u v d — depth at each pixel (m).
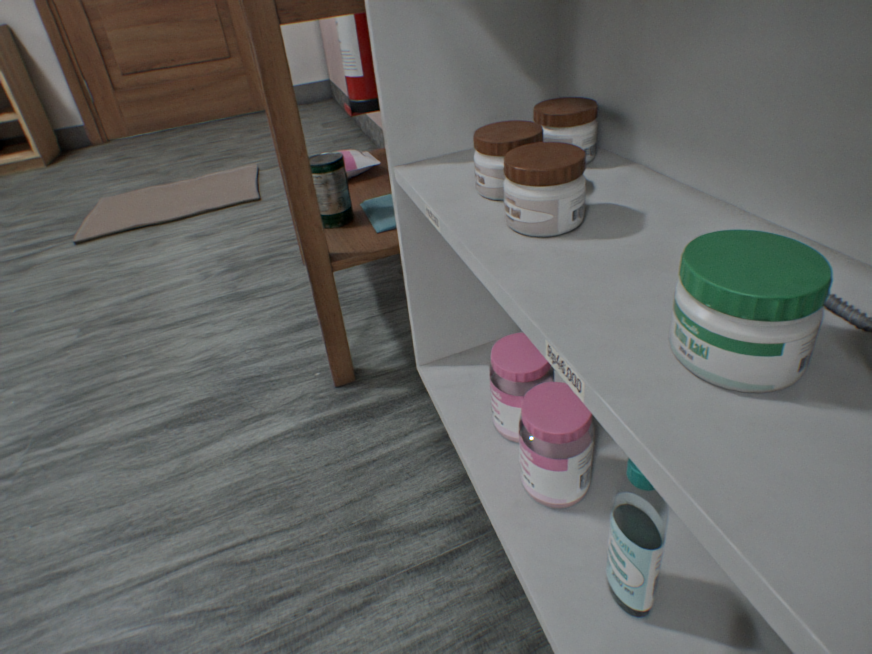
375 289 1.238
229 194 1.891
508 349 0.696
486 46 0.690
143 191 2.009
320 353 1.053
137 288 1.374
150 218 1.767
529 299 0.409
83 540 0.747
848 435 0.272
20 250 1.680
